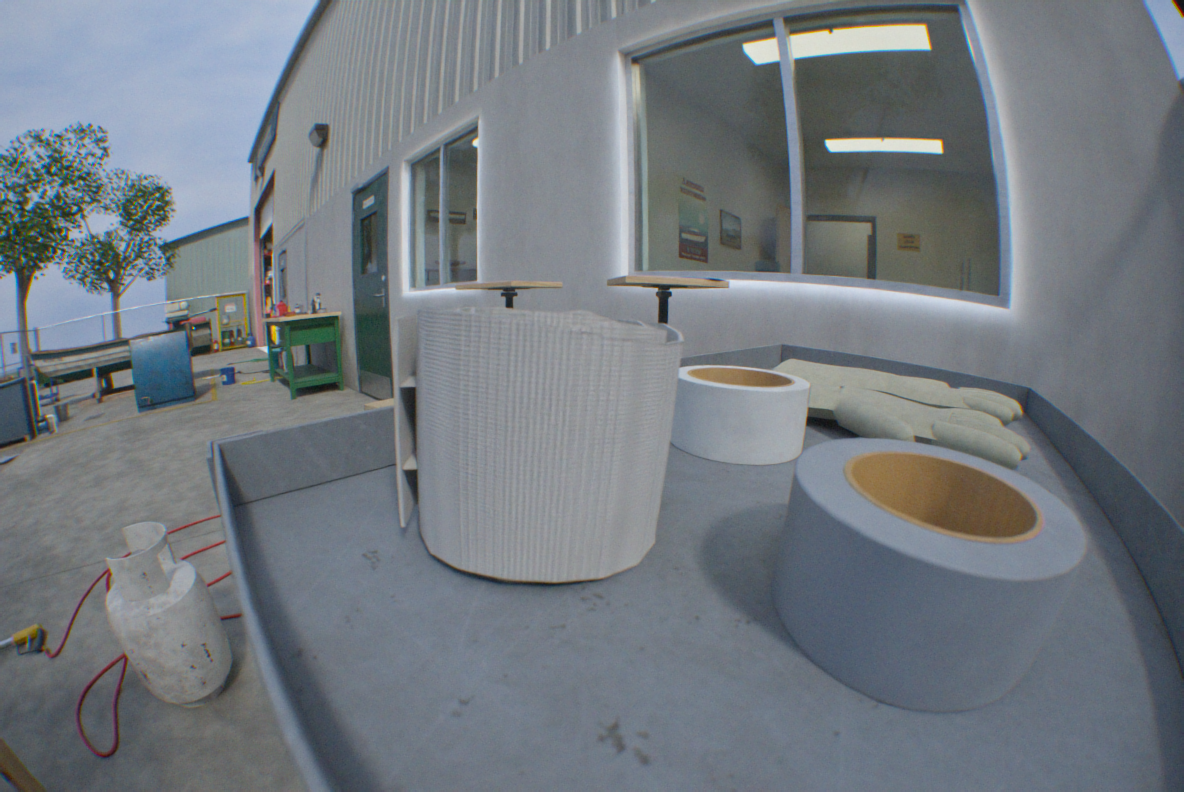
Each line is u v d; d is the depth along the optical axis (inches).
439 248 117.45
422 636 5.23
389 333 145.95
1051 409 12.25
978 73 26.67
